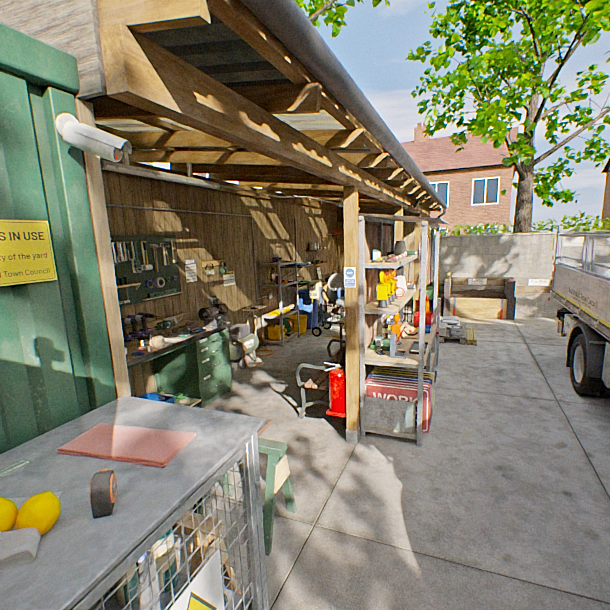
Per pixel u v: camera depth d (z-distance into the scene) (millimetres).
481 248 9456
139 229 4230
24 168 987
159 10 979
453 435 3648
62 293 1123
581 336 4388
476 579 2126
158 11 980
